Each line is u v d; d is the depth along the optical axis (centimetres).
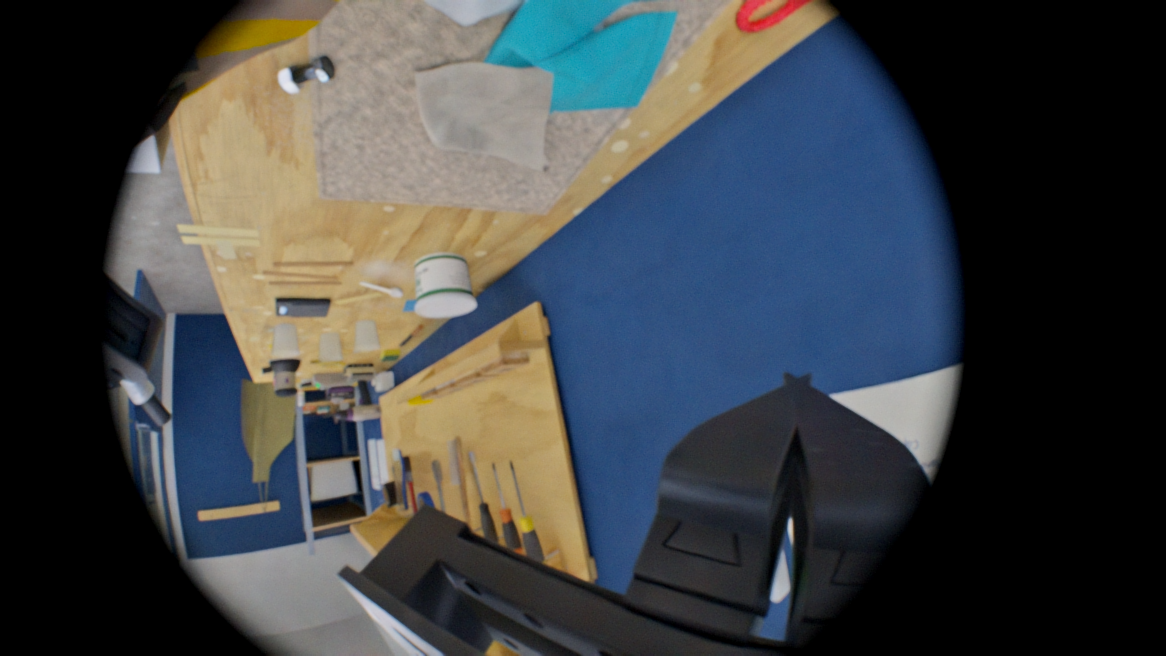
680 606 5.1
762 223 44.0
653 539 6.2
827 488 5.2
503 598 6.3
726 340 48.1
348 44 31.4
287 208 53.3
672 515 6.5
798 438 7.5
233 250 60.1
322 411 267.1
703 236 50.7
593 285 68.5
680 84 44.0
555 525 72.7
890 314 33.1
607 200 65.6
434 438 128.3
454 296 74.4
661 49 37.8
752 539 5.6
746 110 44.9
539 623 6.2
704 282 50.7
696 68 41.7
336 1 25.0
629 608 5.5
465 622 7.7
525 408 81.5
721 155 48.1
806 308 40.0
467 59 35.8
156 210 159.8
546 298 80.3
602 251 66.6
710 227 49.8
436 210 62.1
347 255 70.9
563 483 70.8
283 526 276.9
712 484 6.2
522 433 82.5
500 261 86.8
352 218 59.5
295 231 59.4
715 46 38.8
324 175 47.8
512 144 48.4
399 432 165.4
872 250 34.4
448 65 35.3
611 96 43.7
